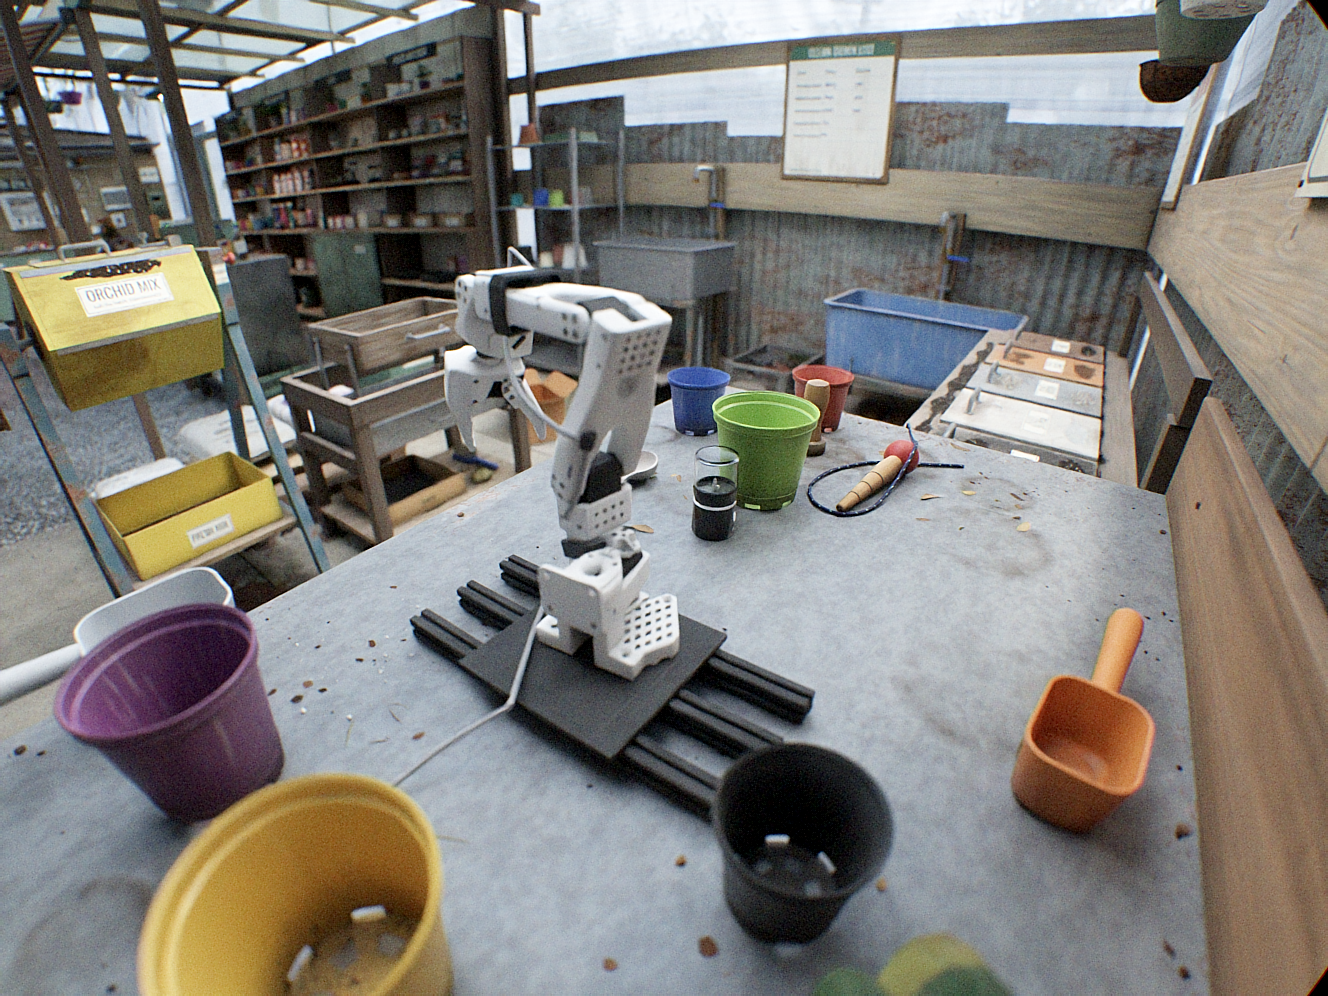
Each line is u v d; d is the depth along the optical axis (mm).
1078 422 1235
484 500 736
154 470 2287
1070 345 1839
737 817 327
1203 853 317
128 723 356
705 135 3235
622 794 388
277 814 266
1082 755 389
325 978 278
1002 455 840
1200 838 328
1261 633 346
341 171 5157
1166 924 290
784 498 704
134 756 300
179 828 348
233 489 1960
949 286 2697
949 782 384
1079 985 269
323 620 539
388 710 448
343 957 289
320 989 273
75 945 283
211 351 1532
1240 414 912
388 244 4673
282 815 267
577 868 341
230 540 1678
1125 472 1062
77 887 310
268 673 477
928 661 488
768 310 3468
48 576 2028
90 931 290
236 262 3272
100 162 7409
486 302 448
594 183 3701
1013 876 323
